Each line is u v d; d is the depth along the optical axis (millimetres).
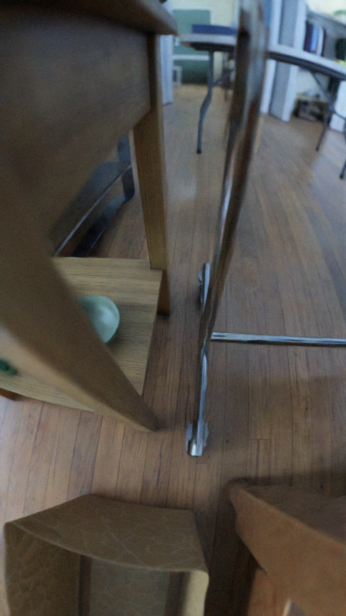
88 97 99
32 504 377
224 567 309
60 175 96
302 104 2306
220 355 602
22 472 421
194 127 1631
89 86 95
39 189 83
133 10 68
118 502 391
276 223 897
